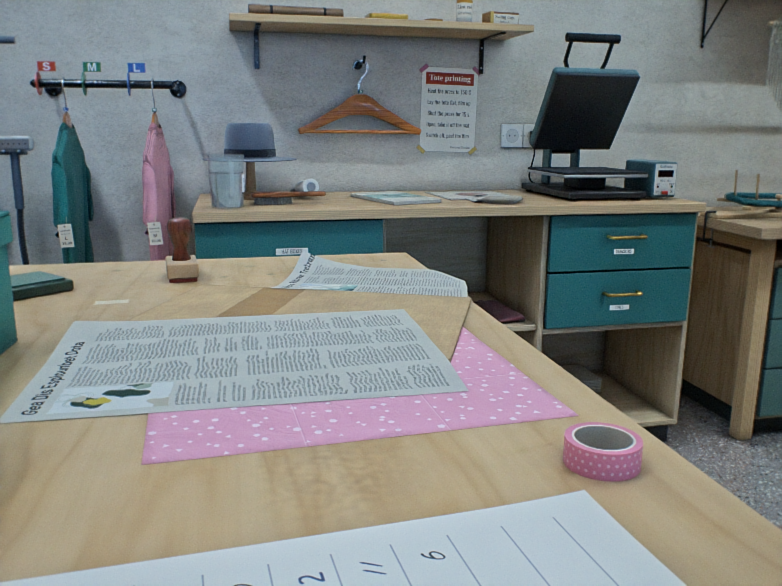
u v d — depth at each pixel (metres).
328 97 2.500
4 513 0.330
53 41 2.271
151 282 0.813
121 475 0.367
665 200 2.363
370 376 0.508
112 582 0.268
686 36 2.744
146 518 0.327
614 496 0.350
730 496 0.350
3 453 0.390
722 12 2.755
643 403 2.643
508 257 2.527
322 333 0.600
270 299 0.720
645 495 0.351
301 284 0.806
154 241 1.975
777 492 2.195
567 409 0.457
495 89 2.625
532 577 0.273
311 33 2.440
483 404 0.465
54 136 2.334
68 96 2.317
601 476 0.365
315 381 0.500
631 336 2.746
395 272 0.874
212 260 0.947
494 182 2.703
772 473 2.316
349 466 0.379
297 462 0.383
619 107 2.450
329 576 0.273
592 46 2.670
